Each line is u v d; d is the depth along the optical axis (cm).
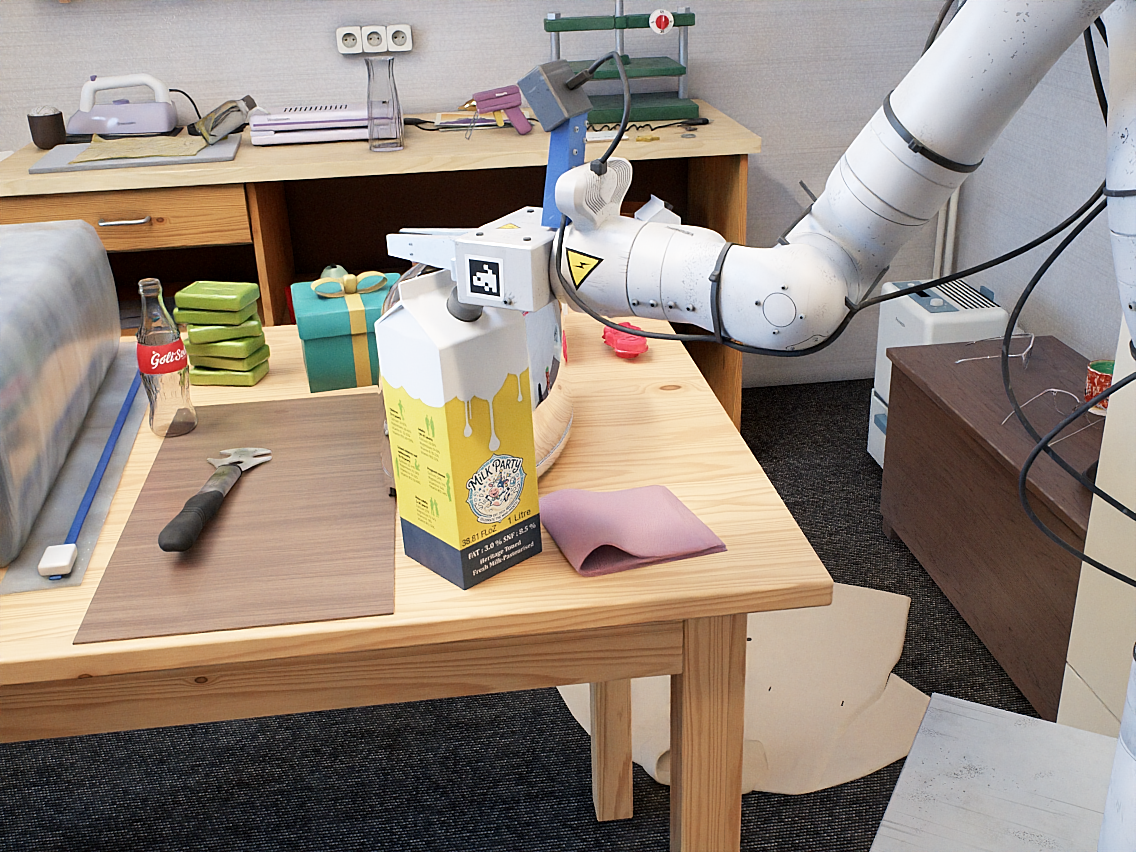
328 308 142.3
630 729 190.9
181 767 213.7
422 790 206.2
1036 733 105.4
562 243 87.0
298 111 285.3
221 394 145.1
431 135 292.5
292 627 97.4
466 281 89.1
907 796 98.6
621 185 88.8
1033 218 302.6
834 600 255.5
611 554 105.4
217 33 310.2
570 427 126.3
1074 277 285.5
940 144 71.7
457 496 98.0
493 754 214.3
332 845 194.7
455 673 106.2
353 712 226.8
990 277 328.5
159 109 300.0
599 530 105.3
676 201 341.2
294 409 139.3
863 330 366.9
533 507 104.4
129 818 202.1
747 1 323.8
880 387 304.7
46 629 98.3
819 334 79.0
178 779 210.8
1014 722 106.9
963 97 69.8
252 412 138.9
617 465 123.3
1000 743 104.3
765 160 341.9
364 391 144.5
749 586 101.0
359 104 292.4
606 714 189.1
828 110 338.4
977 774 100.8
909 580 263.7
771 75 332.5
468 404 96.0
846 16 328.7
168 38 309.2
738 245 81.5
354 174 267.6
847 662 234.8
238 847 195.0
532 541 105.6
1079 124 278.0
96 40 307.3
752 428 341.4
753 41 328.2
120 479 124.1
